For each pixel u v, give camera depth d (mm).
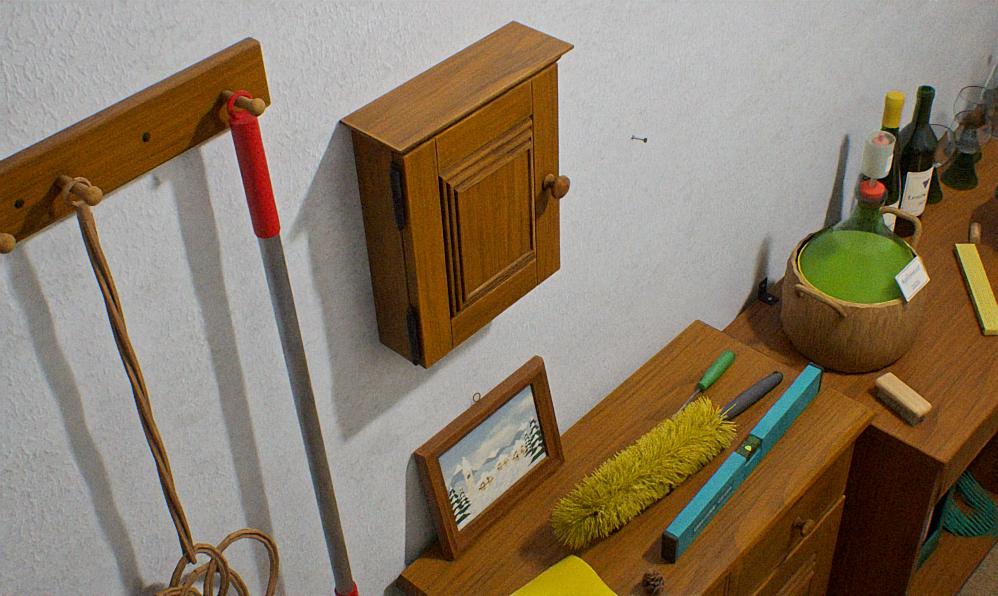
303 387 1364
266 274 1272
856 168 2425
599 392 2020
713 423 1907
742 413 1970
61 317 1159
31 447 1197
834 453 1908
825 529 2085
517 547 1792
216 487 1421
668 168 1881
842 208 2457
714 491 1790
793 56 2030
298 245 1354
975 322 2222
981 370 2133
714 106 1906
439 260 1416
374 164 1339
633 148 1783
